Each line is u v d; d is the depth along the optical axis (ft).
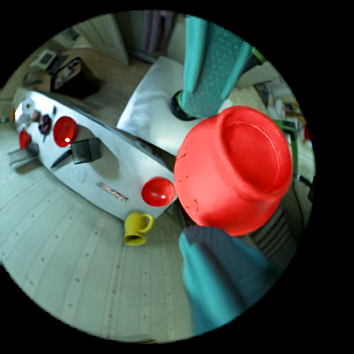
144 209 1.477
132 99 1.333
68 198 1.238
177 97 1.163
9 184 0.458
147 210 1.485
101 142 1.090
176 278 1.037
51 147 1.079
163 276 1.012
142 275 0.915
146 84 1.213
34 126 0.886
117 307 0.362
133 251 1.217
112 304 0.380
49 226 0.719
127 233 1.089
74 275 0.486
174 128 1.526
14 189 0.519
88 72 1.580
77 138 1.056
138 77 2.511
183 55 1.215
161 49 1.219
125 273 0.844
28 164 0.936
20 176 0.699
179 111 1.281
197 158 0.184
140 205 1.446
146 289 0.726
